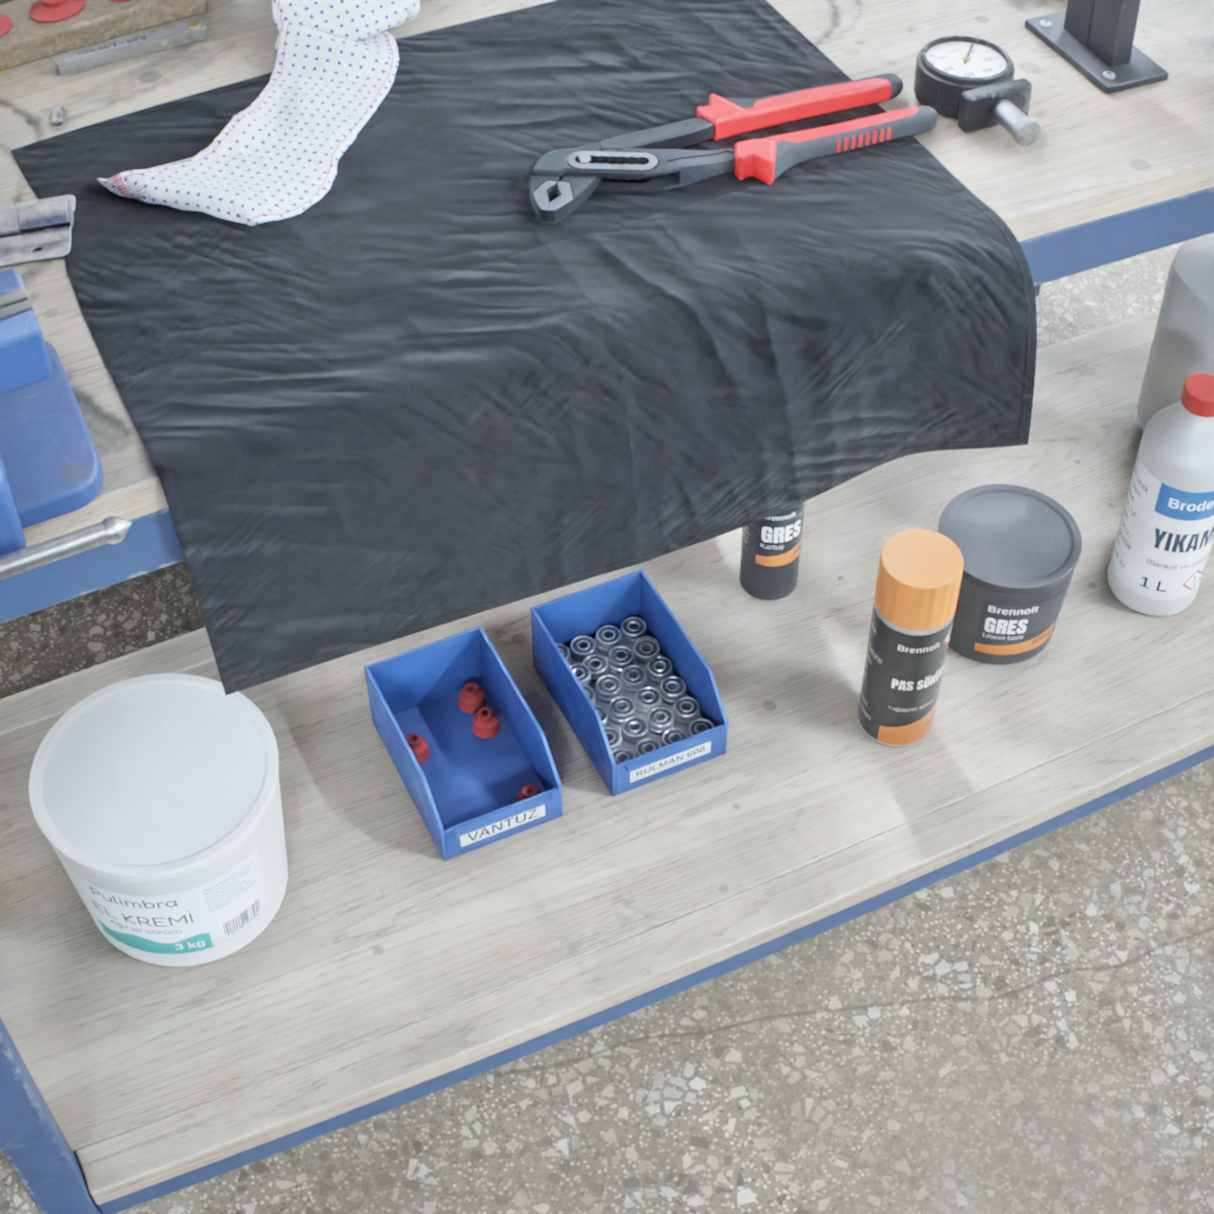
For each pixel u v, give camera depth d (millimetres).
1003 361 1048
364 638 1035
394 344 961
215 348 963
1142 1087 1603
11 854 1541
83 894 1422
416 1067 1410
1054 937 1711
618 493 1030
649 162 1038
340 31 1143
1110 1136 1572
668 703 1625
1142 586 1678
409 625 1042
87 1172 1348
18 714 1641
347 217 1035
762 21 1174
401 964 1471
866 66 1140
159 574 2026
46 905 1507
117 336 971
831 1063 1630
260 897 1455
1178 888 1743
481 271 1001
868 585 1733
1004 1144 1572
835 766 1596
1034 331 1038
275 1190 1551
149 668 1675
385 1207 1542
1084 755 1599
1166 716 1626
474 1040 1426
